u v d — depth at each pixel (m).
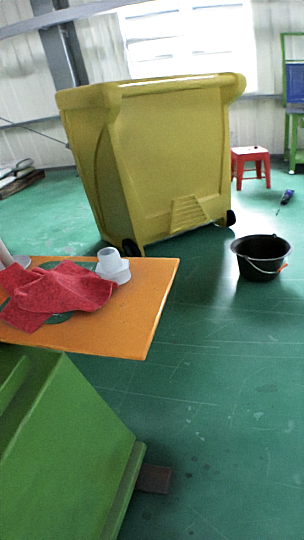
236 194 2.891
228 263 1.928
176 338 1.453
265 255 1.834
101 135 1.488
